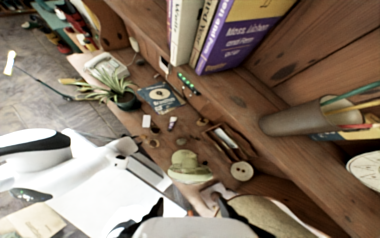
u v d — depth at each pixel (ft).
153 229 0.265
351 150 0.756
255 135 0.723
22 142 0.616
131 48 2.458
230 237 0.234
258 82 0.884
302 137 0.772
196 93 1.590
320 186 0.674
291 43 0.633
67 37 4.321
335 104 0.520
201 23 0.553
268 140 0.725
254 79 0.888
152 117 2.010
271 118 0.659
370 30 0.447
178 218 0.302
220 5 0.440
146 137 1.851
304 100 0.766
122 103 1.590
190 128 2.047
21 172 0.697
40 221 3.055
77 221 1.596
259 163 1.754
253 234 0.245
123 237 0.297
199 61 0.725
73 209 1.632
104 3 1.679
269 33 0.677
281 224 0.723
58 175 0.668
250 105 0.797
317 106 0.451
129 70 2.264
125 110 1.944
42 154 0.693
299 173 0.682
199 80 0.804
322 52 0.573
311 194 0.676
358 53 0.500
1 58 4.832
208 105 1.739
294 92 0.779
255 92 0.845
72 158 0.915
